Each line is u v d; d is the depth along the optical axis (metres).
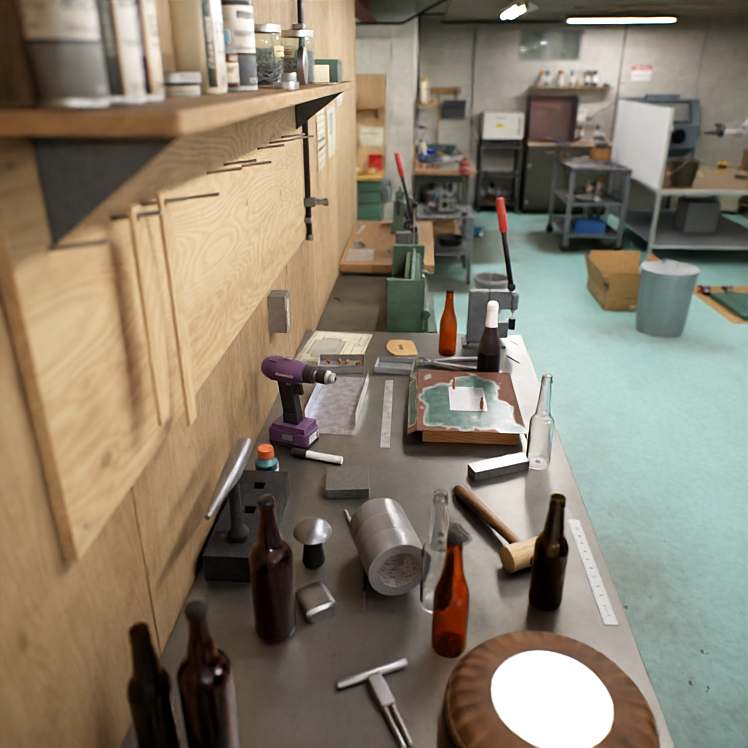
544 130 9.082
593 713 0.957
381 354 2.326
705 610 2.427
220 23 1.014
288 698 1.054
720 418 3.758
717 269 6.546
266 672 1.100
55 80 0.634
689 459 3.365
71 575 0.828
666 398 3.988
